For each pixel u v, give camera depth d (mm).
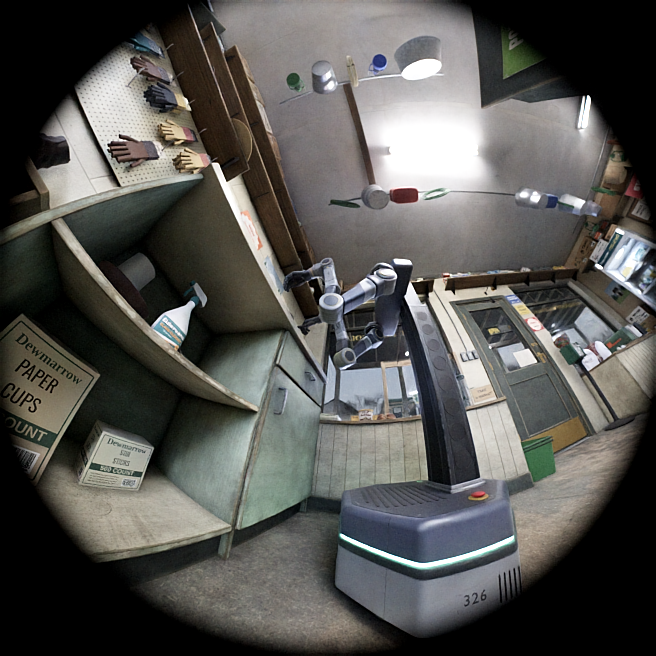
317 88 773
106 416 241
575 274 1216
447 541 98
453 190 1417
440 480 296
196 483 293
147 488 183
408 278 757
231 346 747
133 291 207
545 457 329
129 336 230
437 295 2160
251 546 212
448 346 1647
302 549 244
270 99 947
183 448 387
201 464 343
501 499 118
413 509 193
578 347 621
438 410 420
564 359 801
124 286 189
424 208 1757
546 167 722
